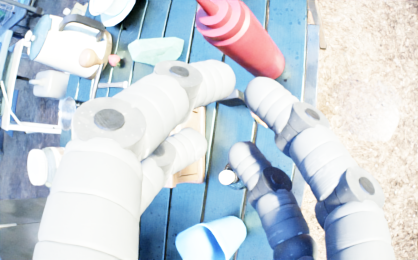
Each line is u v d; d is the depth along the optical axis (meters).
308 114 0.089
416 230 0.759
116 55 0.521
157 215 0.457
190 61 0.446
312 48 0.784
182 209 0.433
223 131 0.409
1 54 0.751
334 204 0.070
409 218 0.785
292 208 0.103
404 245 0.777
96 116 0.054
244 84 0.398
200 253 0.338
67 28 0.447
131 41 0.522
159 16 0.491
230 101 0.368
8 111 0.850
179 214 0.436
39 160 0.463
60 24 0.419
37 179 0.464
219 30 0.230
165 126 0.069
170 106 0.070
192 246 0.337
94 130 0.051
